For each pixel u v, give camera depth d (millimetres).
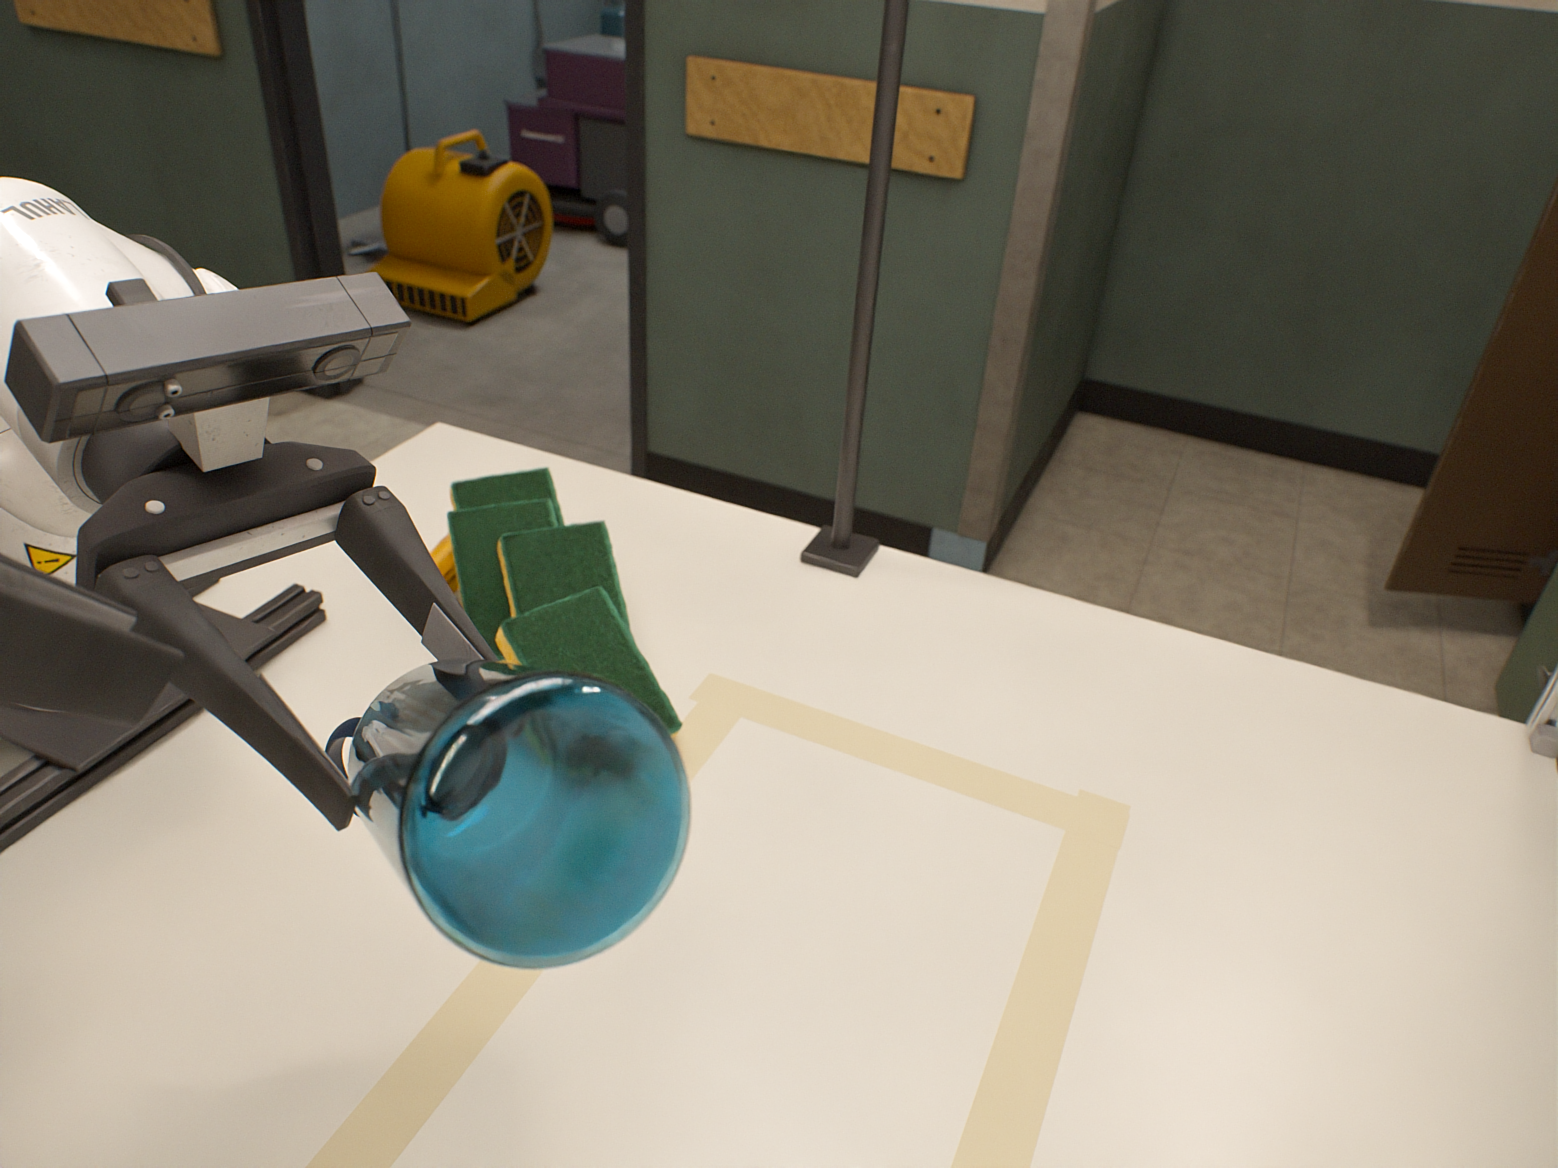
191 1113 609
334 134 3853
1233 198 2806
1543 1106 659
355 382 3094
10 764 816
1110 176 2603
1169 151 2813
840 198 2175
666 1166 600
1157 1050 675
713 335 2439
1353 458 2986
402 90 4084
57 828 769
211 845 764
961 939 735
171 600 372
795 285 2303
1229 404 3053
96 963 683
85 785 794
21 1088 616
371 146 4021
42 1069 625
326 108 3791
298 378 402
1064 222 2209
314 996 673
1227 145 2754
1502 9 2417
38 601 233
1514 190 2563
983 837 811
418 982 685
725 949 718
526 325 3532
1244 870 798
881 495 2462
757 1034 669
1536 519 2218
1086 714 932
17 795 751
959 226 2107
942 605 1051
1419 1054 683
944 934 737
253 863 753
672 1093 635
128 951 691
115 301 369
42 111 2939
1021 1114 636
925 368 2274
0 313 415
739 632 998
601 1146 607
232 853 759
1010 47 1924
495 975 692
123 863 747
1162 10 2641
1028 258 2081
